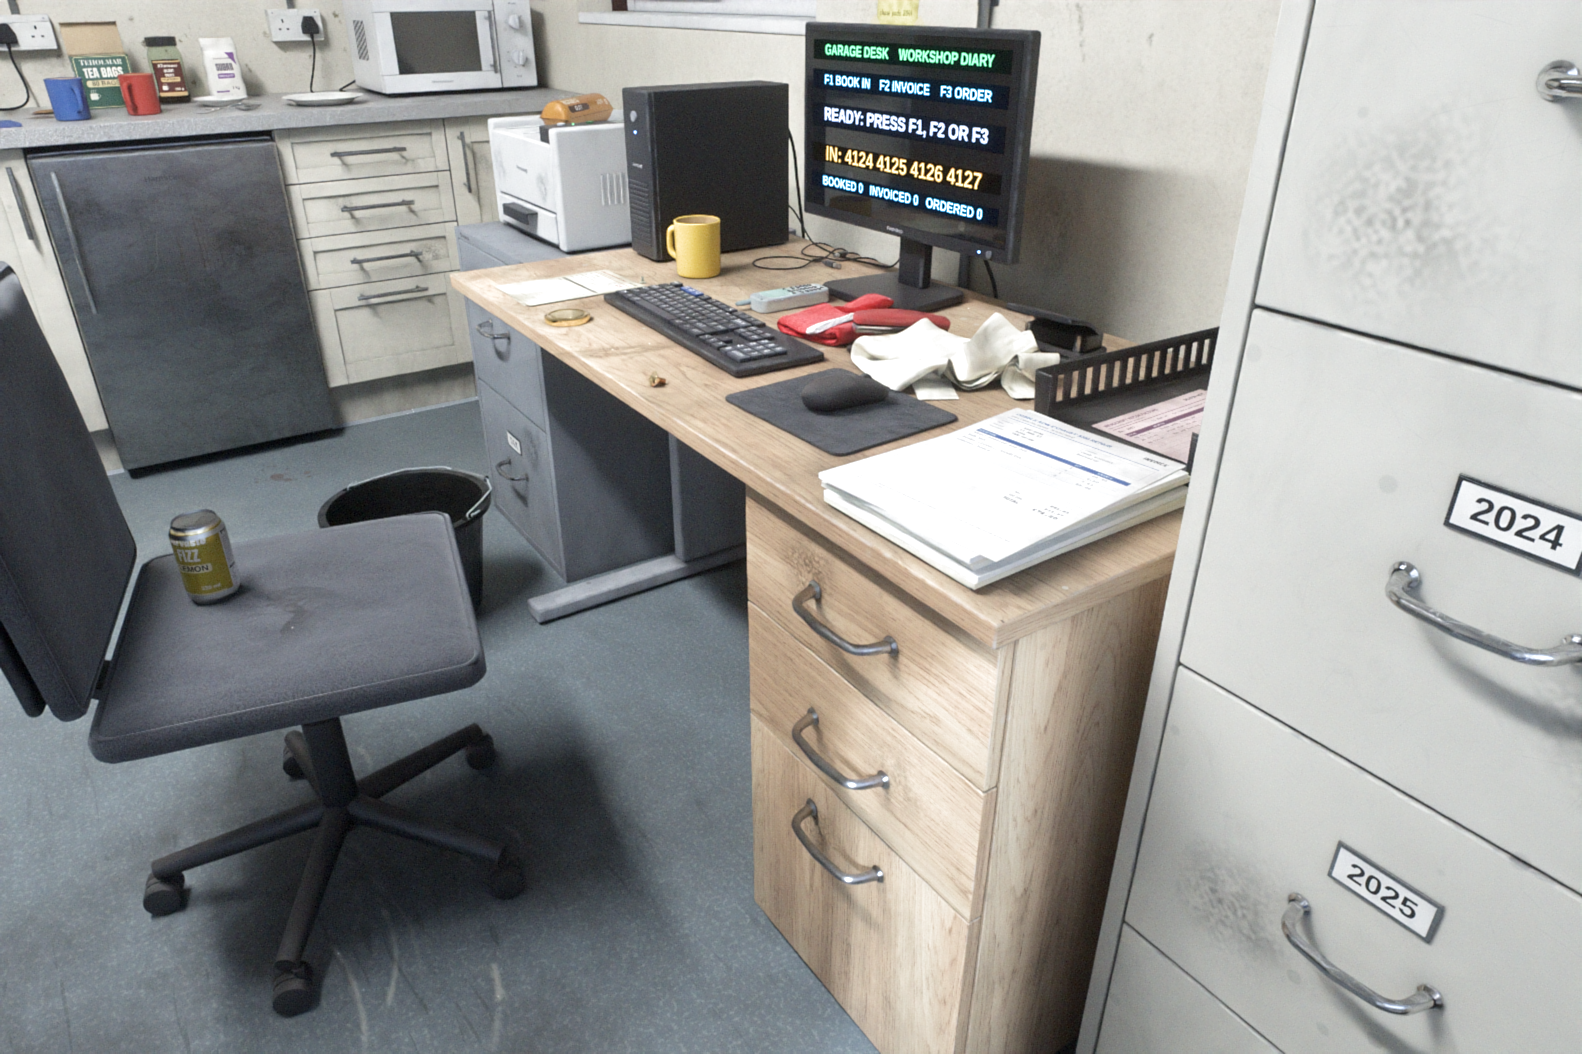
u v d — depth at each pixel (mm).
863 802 1133
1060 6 1601
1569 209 580
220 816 1665
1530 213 596
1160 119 1507
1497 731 689
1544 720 662
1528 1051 726
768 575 1182
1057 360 1325
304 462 2915
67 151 2484
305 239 2833
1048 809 1017
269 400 2903
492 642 2112
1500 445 642
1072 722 979
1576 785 655
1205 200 1481
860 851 1168
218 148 2603
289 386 2919
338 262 2911
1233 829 901
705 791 1720
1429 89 623
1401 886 775
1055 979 1179
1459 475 665
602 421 2211
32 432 1182
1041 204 1736
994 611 853
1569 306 592
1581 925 674
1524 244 603
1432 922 762
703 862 1580
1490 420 643
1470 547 673
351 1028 1324
